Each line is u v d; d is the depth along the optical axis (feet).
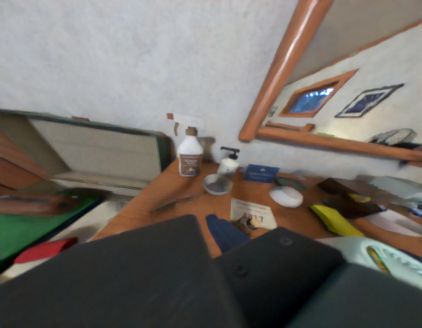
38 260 0.911
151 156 1.491
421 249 0.768
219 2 0.610
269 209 0.896
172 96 1.004
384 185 1.302
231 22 0.659
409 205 1.181
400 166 1.448
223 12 0.634
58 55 0.842
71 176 1.646
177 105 1.063
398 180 1.223
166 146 1.356
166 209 0.753
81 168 1.718
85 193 1.748
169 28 0.696
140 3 0.632
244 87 0.907
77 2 0.647
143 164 1.593
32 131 1.309
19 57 0.871
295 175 1.628
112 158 1.551
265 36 0.690
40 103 1.160
